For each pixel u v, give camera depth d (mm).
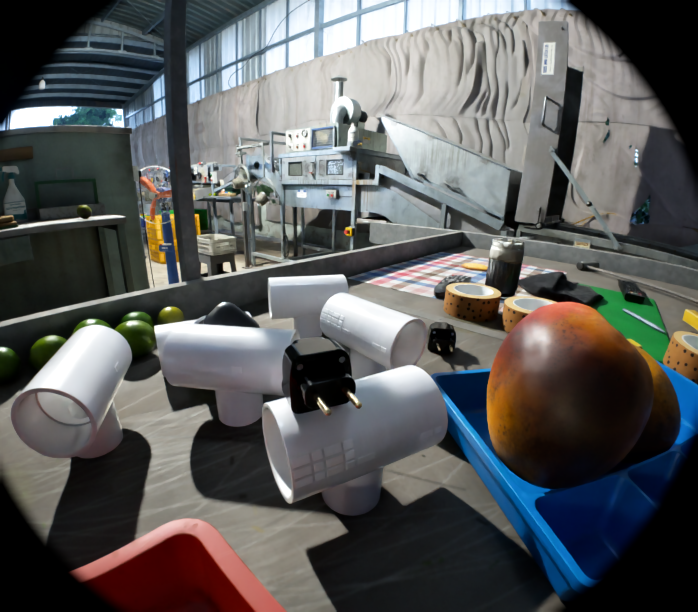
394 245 1134
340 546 227
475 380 373
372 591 196
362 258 1011
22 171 1343
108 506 242
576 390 198
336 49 4489
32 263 1481
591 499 220
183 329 335
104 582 140
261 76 5600
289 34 4966
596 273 1133
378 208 2810
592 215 2911
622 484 218
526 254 1402
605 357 197
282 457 253
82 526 220
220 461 301
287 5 4787
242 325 395
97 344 302
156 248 4208
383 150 3454
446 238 1452
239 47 5817
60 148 1449
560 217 2601
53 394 281
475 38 3208
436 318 666
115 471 278
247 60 5738
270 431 254
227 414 345
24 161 1337
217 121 6435
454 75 3344
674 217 2460
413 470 298
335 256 913
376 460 224
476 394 376
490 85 3179
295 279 530
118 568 146
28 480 249
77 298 1685
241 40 5720
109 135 1607
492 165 2137
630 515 202
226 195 4015
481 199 2242
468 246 1580
